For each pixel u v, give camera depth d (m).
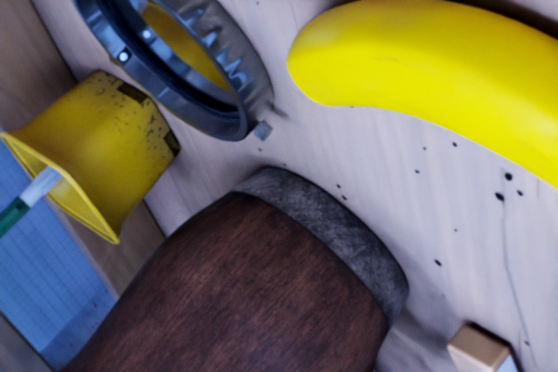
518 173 0.439
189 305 0.568
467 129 0.351
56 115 0.691
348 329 0.581
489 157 0.446
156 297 0.579
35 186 0.691
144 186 0.704
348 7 0.399
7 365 0.956
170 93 0.613
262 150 0.621
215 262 0.575
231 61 0.515
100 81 0.702
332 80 0.398
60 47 0.737
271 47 0.509
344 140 0.532
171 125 0.700
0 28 0.694
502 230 0.488
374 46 0.368
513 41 0.340
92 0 0.590
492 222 0.489
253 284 0.566
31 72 0.733
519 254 0.495
